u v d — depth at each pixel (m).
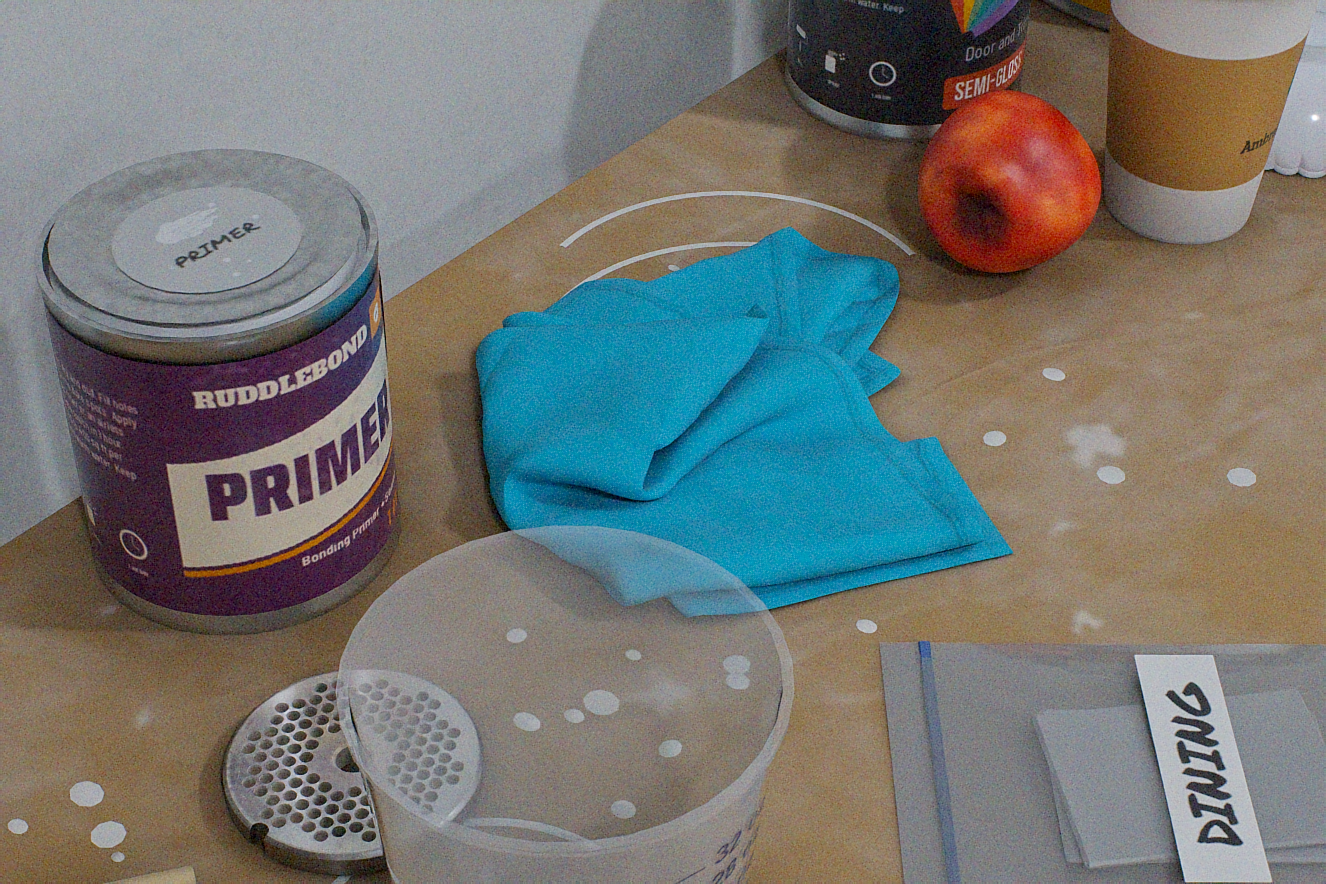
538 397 0.850
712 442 0.834
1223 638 0.787
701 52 1.134
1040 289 0.945
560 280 0.947
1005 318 0.929
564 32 1.039
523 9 1.009
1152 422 0.878
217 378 0.717
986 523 0.830
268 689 0.765
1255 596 0.803
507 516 0.813
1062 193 0.906
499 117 1.027
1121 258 0.962
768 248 0.939
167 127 0.869
